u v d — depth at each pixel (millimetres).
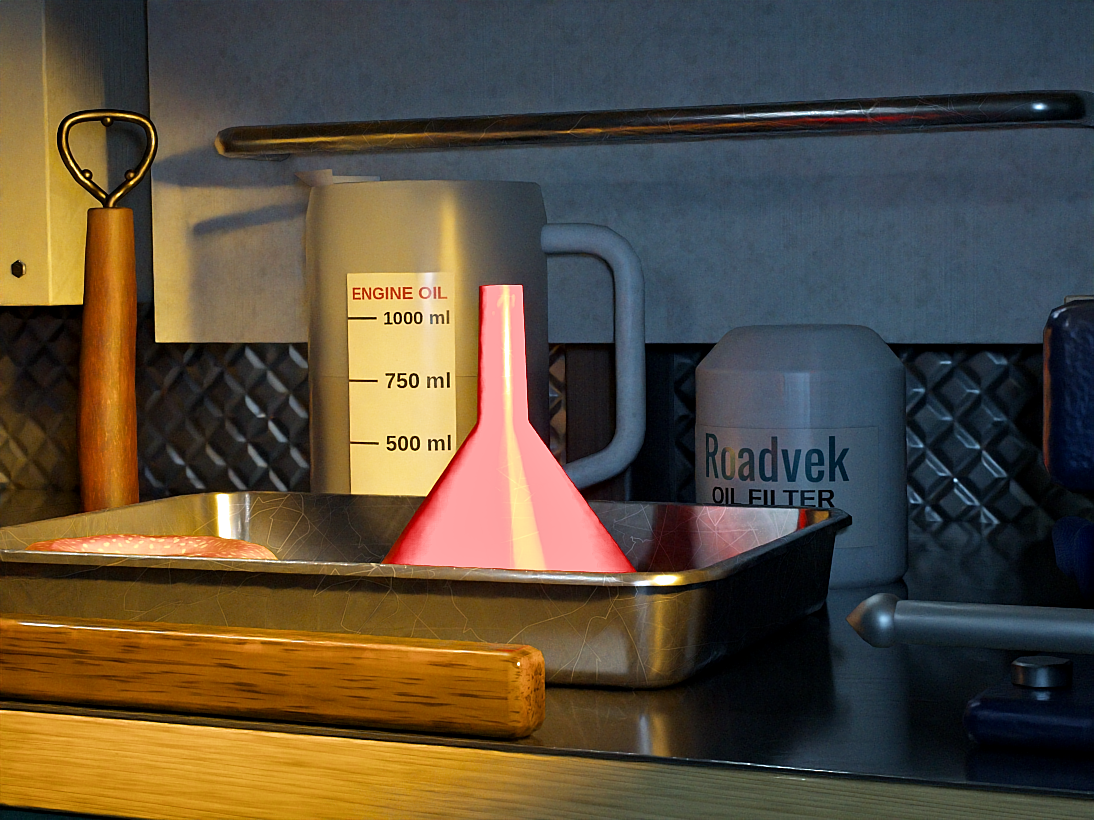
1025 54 1014
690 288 1087
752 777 624
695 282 1086
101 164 1272
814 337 965
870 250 1049
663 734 665
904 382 987
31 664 723
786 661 787
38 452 1473
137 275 1304
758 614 799
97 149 1268
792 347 962
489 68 1124
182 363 1422
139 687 707
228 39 1185
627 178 1097
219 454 1415
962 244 1031
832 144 1054
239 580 773
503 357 834
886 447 970
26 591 806
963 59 1026
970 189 1028
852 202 1051
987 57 1021
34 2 1225
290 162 1174
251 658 689
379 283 1014
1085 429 586
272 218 1181
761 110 994
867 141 1047
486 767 658
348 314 1023
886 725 674
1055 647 552
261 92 1179
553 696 727
